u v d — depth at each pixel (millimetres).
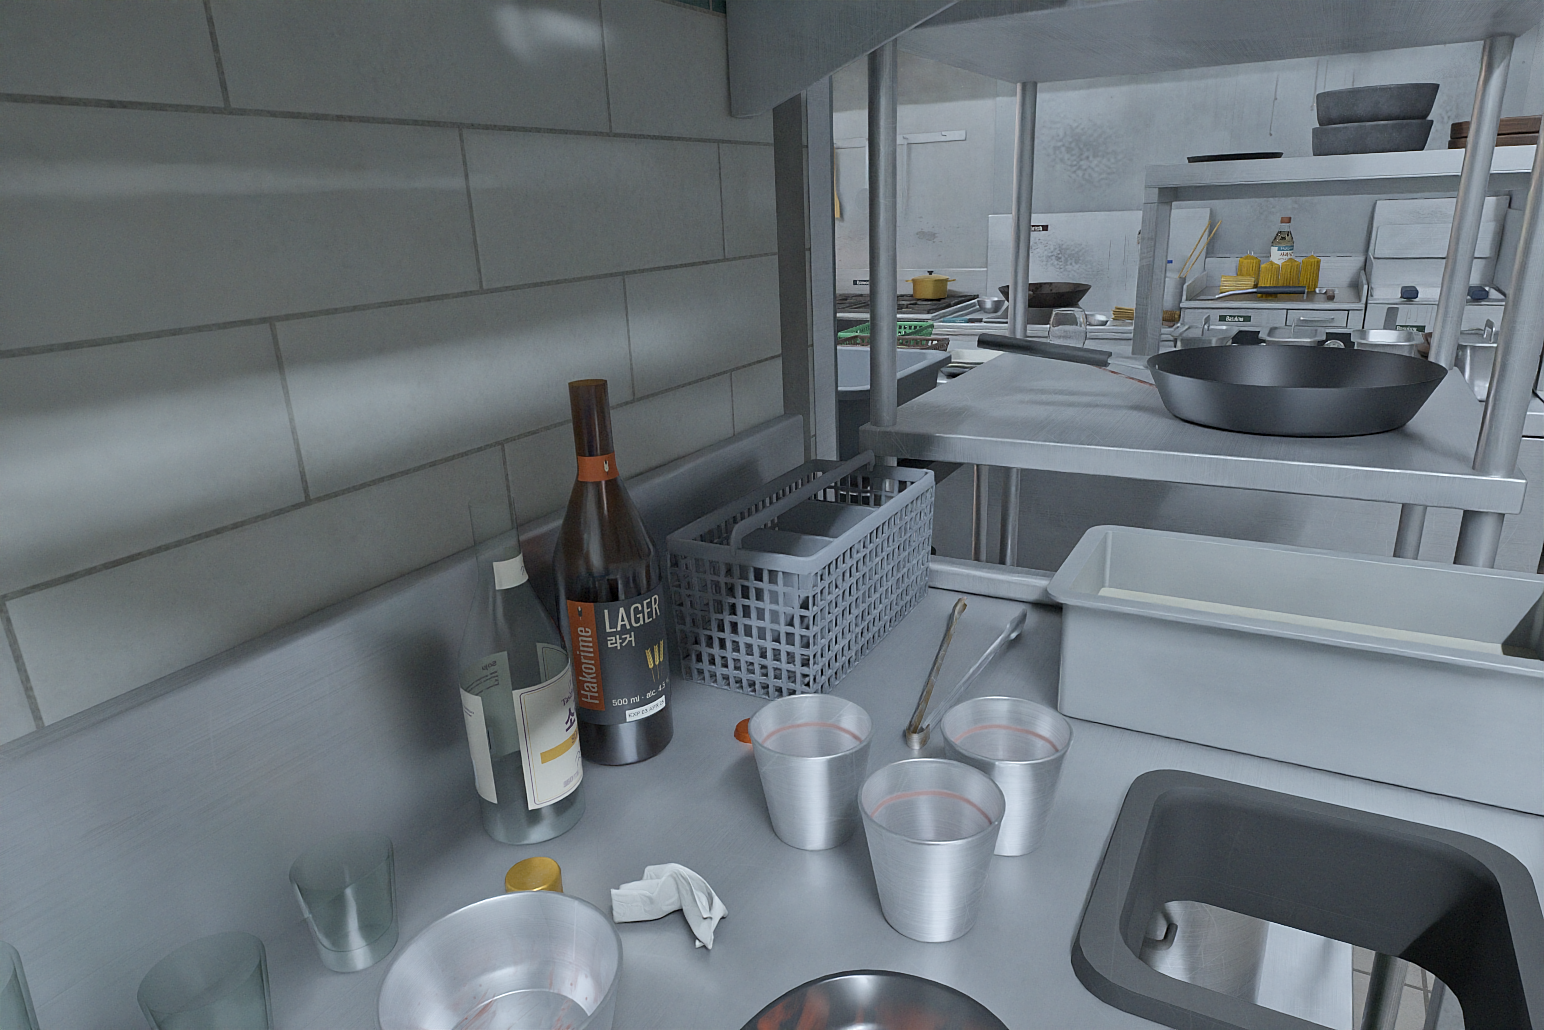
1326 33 995
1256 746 648
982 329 3670
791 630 719
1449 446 852
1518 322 732
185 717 465
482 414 640
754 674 794
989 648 790
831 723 610
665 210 787
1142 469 891
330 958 508
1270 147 3719
